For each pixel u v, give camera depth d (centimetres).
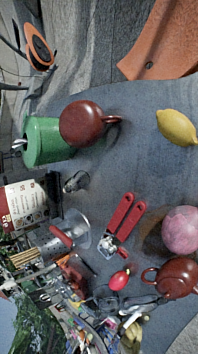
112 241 33.1
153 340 32.4
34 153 28.8
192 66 25.8
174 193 21.7
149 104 20.3
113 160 29.1
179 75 27.8
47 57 99.8
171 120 14.9
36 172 99.7
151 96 19.5
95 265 44.0
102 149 30.5
